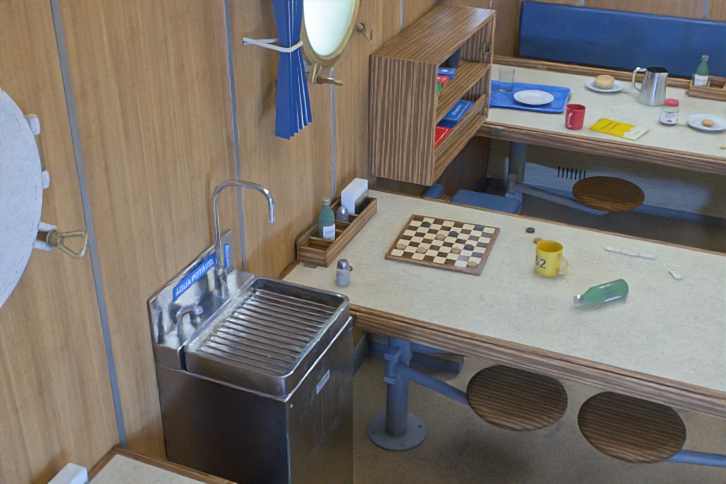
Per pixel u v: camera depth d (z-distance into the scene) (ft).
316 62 8.773
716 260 9.595
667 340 8.376
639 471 10.435
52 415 6.429
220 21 7.443
